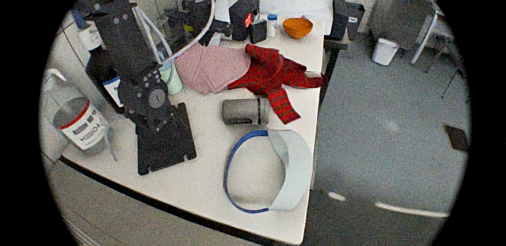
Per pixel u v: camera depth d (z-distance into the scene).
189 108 0.509
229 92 0.547
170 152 0.409
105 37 0.265
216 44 0.665
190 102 0.524
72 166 0.463
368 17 2.500
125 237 0.305
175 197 0.355
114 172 0.389
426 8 1.698
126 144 0.437
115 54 0.286
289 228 0.316
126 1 0.240
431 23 1.728
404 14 1.849
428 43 2.444
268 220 0.326
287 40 0.737
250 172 0.386
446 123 1.557
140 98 0.323
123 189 0.477
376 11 2.295
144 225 0.320
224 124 0.470
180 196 0.356
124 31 0.252
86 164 0.401
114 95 0.447
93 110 0.388
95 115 0.392
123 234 0.308
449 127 1.544
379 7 2.191
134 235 0.308
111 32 0.249
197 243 0.303
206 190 0.364
